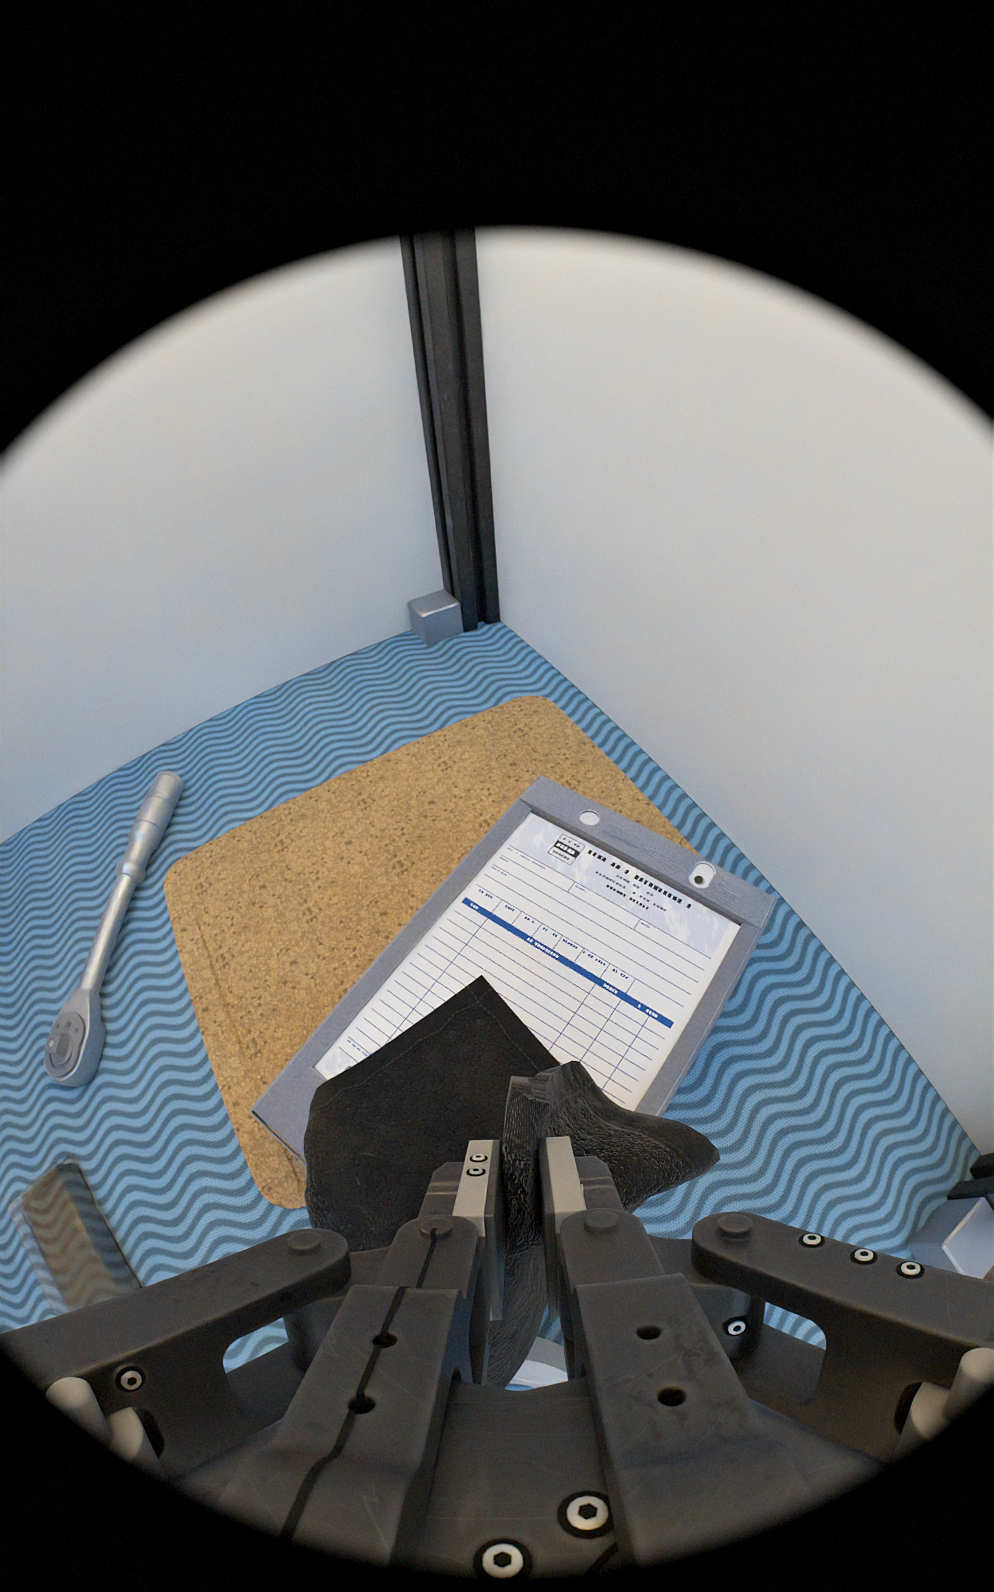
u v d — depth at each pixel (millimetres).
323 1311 61
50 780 408
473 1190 89
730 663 290
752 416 181
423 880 365
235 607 401
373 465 363
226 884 371
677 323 173
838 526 183
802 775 284
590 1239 70
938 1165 257
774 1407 51
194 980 334
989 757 176
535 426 304
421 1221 77
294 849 383
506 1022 269
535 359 260
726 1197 263
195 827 404
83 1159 276
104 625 343
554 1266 80
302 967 337
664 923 296
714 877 306
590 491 303
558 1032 270
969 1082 251
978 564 140
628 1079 256
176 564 343
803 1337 220
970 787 191
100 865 391
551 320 227
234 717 468
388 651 501
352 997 278
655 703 375
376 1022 275
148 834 376
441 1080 256
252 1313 53
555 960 288
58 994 335
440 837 382
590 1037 267
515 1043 264
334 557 414
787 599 230
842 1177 262
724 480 217
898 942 270
